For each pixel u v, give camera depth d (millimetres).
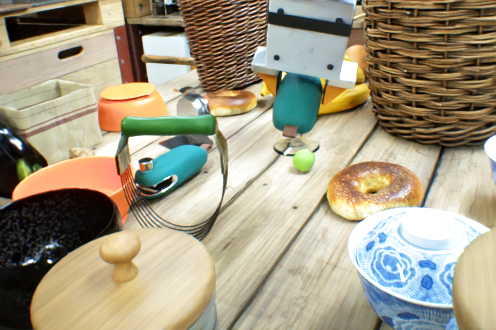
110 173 563
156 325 242
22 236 426
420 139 652
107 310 253
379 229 345
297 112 438
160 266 285
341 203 493
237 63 928
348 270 420
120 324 243
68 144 692
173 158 574
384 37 633
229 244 468
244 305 391
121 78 2076
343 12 400
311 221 496
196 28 890
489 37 563
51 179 547
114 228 375
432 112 619
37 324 249
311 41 429
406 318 306
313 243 460
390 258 317
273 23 424
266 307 384
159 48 2055
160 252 298
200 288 266
